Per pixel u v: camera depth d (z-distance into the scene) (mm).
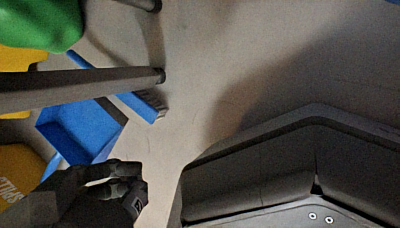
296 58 452
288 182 257
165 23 545
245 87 503
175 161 623
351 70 420
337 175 244
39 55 702
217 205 294
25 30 519
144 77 496
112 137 690
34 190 139
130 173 247
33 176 787
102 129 699
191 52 535
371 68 407
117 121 667
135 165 248
